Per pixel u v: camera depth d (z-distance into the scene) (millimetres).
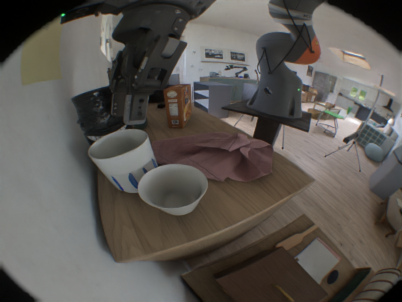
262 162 248
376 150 1367
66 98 165
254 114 477
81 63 207
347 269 236
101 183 212
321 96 4123
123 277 114
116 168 146
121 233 147
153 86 97
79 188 166
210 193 205
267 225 880
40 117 93
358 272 192
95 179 245
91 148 154
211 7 622
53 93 115
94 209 182
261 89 460
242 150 253
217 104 2065
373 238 568
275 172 241
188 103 384
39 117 91
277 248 304
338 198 1015
